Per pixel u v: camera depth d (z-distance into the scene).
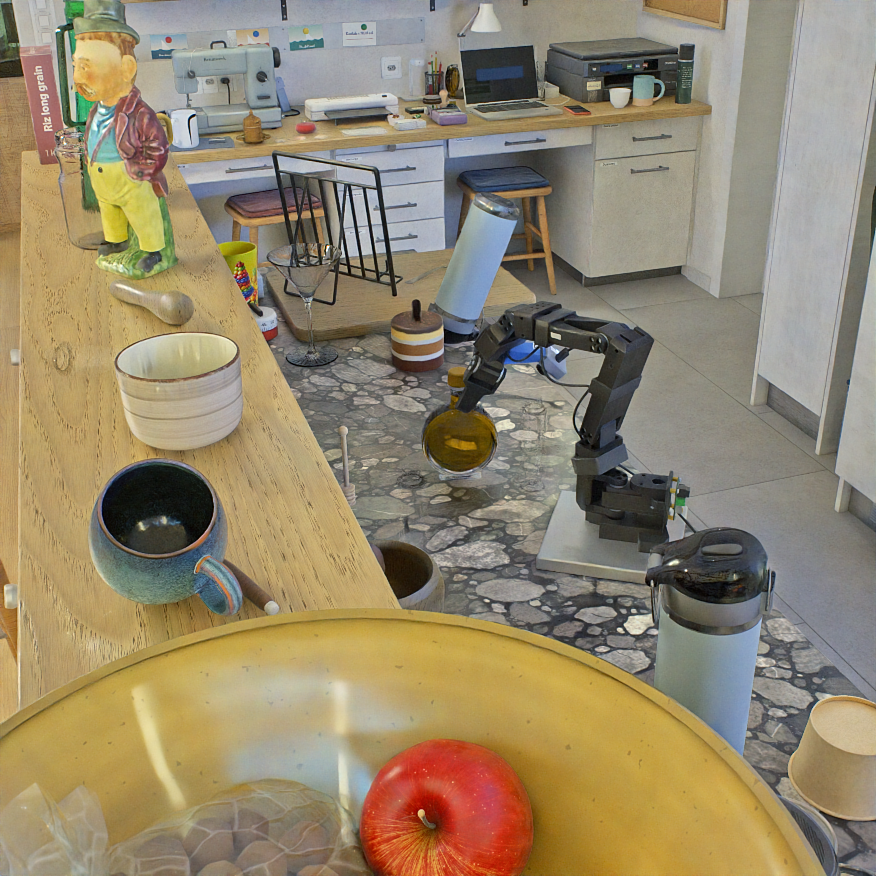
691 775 0.483
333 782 0.550
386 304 2.007
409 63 4.555
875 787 0.943
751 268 4.558
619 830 0.497
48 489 0.942
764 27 4.103
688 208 4.639
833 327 3.206
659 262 4.710
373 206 4.202
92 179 1.391
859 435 2.908
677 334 4.242
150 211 1.395
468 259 1.823
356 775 0.551
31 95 1.897
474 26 4.349
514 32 4.712
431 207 4.277
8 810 0.485
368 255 2.324
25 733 0.504
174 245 1.447
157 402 0.952
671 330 4.278
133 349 1.014
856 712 0.984
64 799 0.502
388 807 0.480
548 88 4.557
